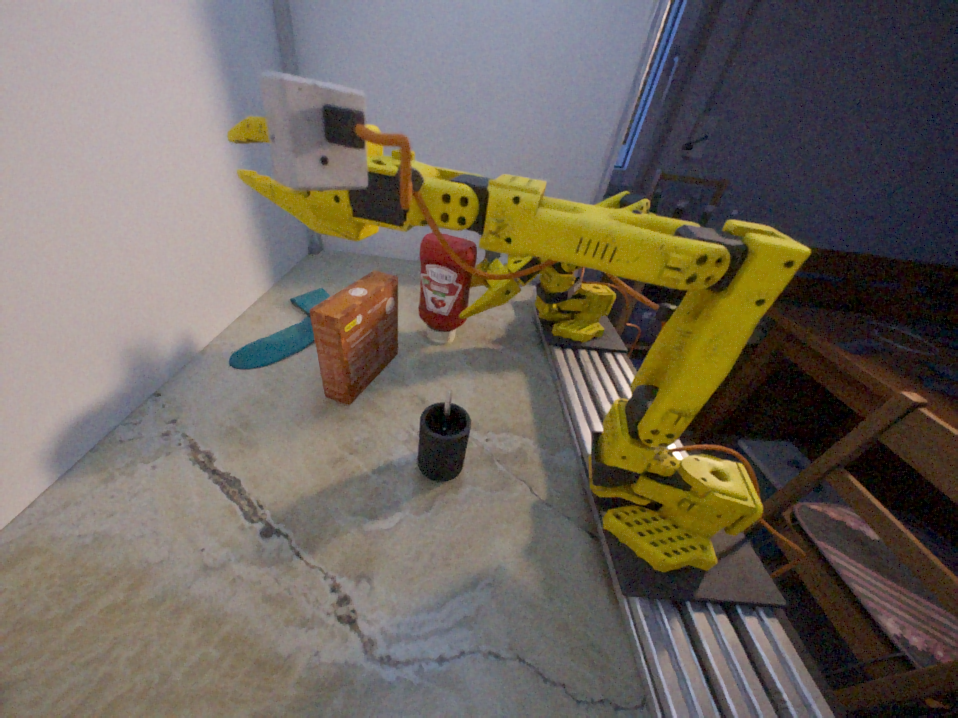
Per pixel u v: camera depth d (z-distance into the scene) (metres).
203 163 0.451
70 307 0.312
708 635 0.255
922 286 1.678
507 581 0.296
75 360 0.321
